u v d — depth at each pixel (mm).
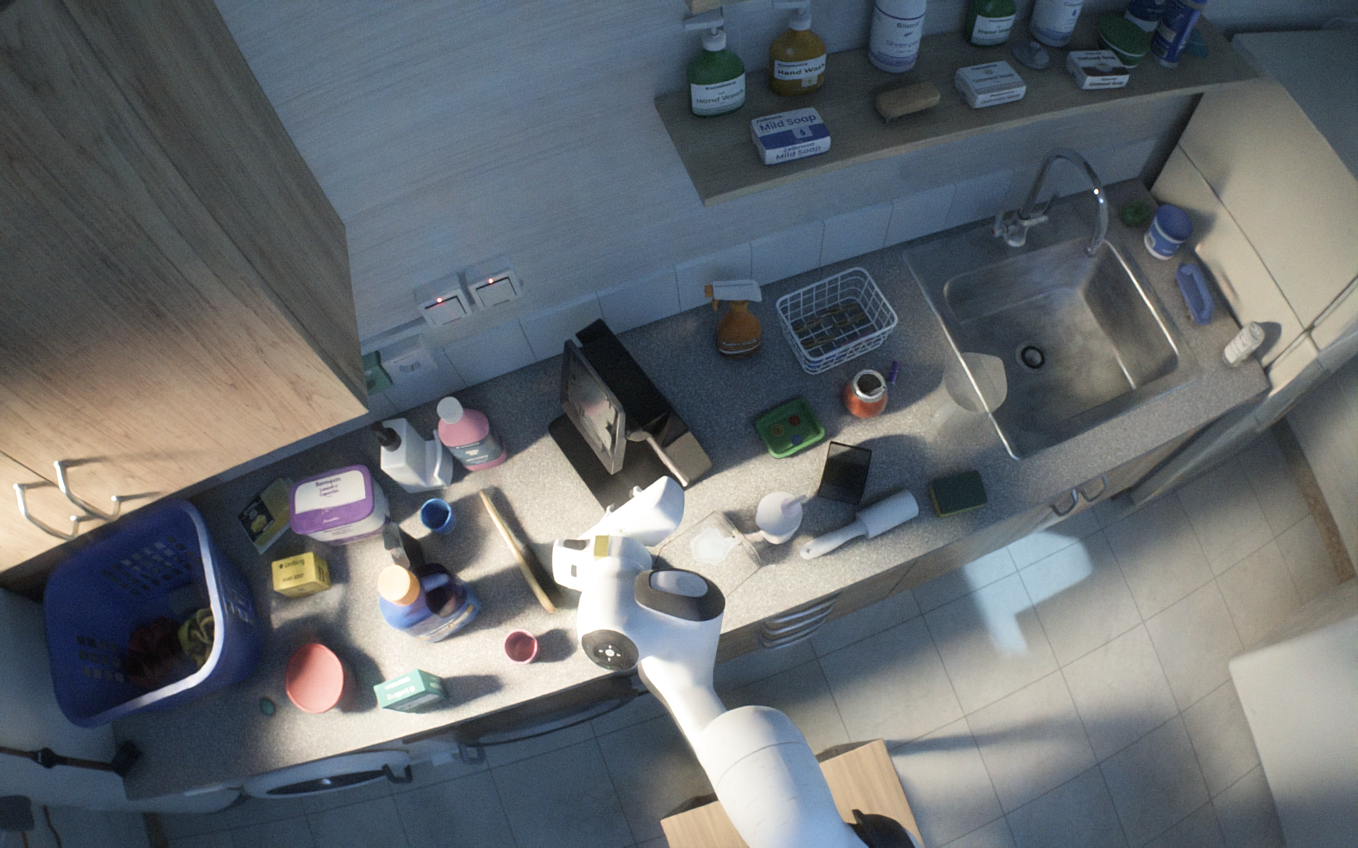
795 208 1459
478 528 1453
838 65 1094
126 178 495
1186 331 1568
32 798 1142
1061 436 1479
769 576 1402
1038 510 1803
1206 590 2220
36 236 482
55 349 599
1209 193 1536
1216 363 1535
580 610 966
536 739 2148
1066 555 2298
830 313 1587
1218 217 1536
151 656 1328
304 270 833
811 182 1403
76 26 372
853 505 1447
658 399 1272
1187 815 1938
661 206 1323
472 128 1016
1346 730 1521
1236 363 1502
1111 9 1177
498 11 860
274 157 806
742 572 1407
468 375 1534
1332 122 1145
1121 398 1508
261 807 2044
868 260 1653
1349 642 1494
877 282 1631
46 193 456
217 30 666
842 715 2150
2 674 1059
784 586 1394
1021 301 1832
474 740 1608
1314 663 1649
